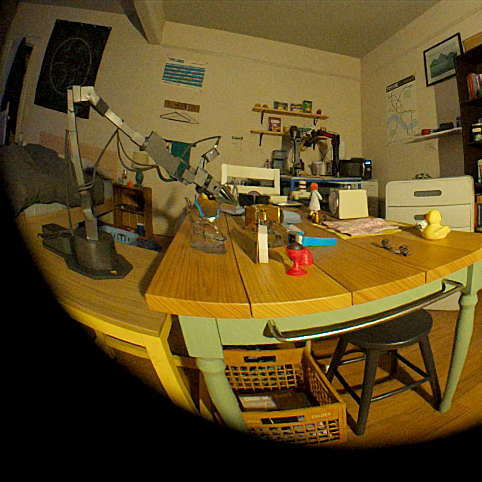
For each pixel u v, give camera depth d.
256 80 3.394
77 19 2.195
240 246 0.508
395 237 0.666
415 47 3.089
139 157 2.194
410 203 1.453
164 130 2.628
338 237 0.687
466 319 0.451
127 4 2.452
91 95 0.406
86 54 2.213
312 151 3.484
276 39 3.643
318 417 0.243
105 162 2.064
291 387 0.487
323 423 0.286
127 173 2.172
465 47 2.040
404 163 2.955
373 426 0.275
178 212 2.420
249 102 3.267
